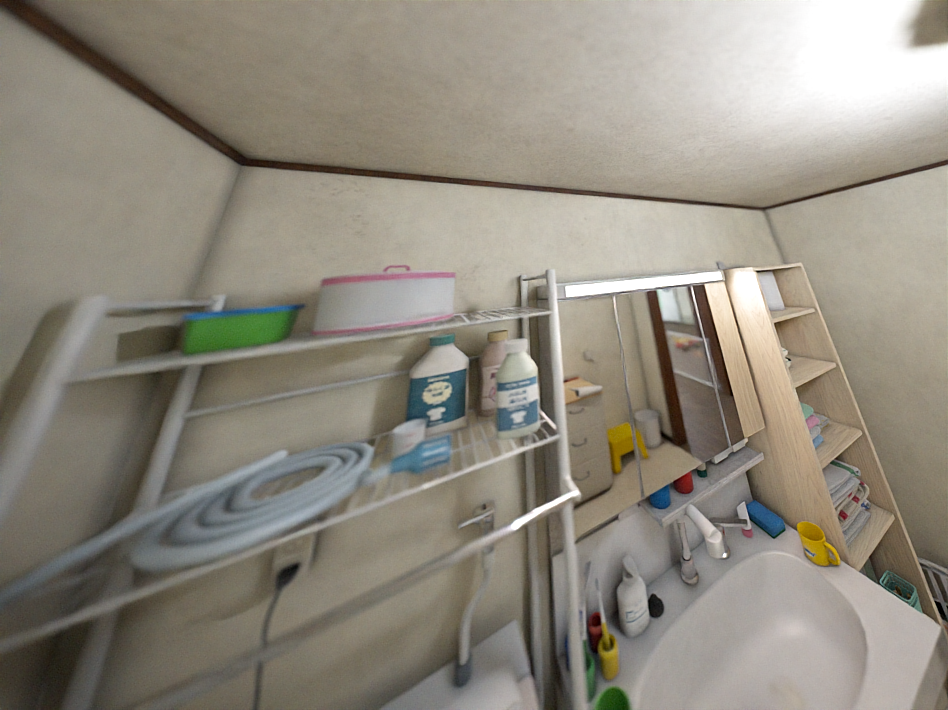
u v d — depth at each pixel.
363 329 0.517
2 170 0.332
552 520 0.741
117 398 0.474
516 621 0.620
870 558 1.030
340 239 0.759
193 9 0.357
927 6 0.443
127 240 0.471
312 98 0.530
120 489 0.488
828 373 1.175
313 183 0.777
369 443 0.646
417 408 0.630
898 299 1.316
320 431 0.618
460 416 0.657
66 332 0.364
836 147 0.973
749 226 1.732
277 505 0.425
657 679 0.621
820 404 1.192
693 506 0.811
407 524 0.628
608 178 1.088
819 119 0.770
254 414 0.585
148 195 0.499
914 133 0.912
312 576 0.546
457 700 0.494
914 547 1.224
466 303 0.845
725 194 1.469
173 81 0.465
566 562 0.518
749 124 0.765
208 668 0.467
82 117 0.401
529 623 0.661
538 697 0.604
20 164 0.346
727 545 0.876
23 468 0.323
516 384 0.618
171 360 0.419
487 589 0.649
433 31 0.415
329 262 0.731
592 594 0.716
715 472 0.940
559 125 0.692
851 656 0.680
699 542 0.886
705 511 0.931
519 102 0.592
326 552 0.564
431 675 0.544
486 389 0.710
